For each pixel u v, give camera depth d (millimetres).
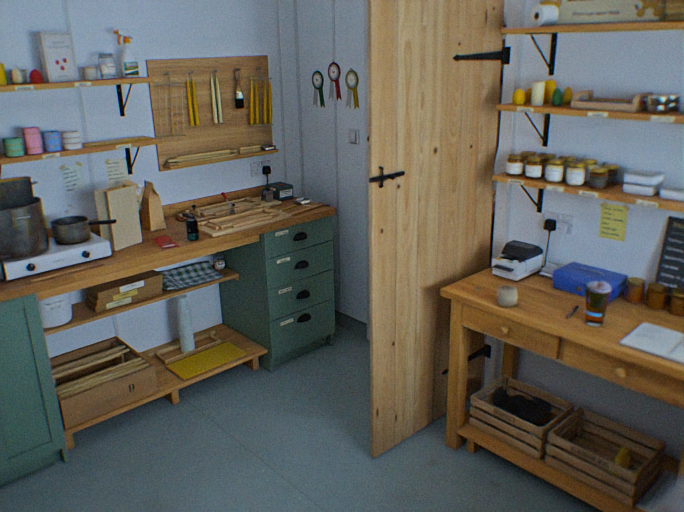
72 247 2705
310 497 2576
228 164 3633
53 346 3176
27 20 2755
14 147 2683
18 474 2727
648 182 2252
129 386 2991
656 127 2339
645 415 2651
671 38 2228
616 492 2346
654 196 2257
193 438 2982
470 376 3190
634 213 2479
